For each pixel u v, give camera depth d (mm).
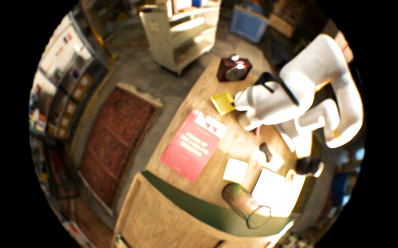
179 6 632
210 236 161
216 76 460
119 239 157
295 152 373
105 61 1613
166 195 234
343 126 53
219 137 347
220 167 355
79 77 895
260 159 365
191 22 962
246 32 1674
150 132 1198
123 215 229
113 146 1113
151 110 1274
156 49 1033
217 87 448
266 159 364
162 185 285
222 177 343
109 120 1211
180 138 343
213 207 279
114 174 1005
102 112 1241
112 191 924
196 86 445
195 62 1538
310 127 257
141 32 1936
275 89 214
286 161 361
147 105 1292
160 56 1126
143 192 277
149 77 1431
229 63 356
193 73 1466
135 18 2551
